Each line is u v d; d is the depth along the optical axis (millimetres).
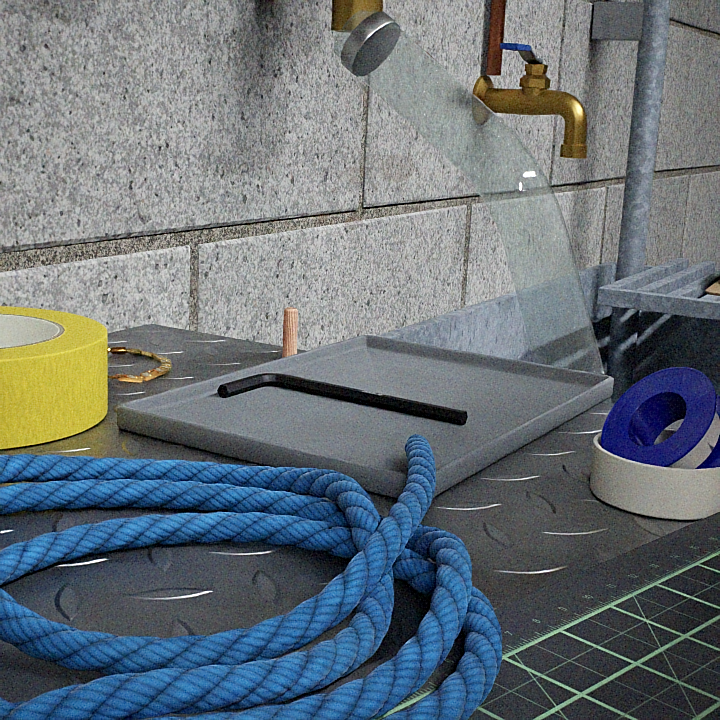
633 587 357
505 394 583
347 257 957
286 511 400
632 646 318
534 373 624
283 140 848
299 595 348
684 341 1483
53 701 244
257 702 264
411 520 352
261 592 349
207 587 350
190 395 544
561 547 396
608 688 295
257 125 817
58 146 652
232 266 815
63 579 351
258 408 535
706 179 2027
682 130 1836
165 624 325
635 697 291
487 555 385
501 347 1201
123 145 698
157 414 492
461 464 453
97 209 687
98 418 511
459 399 569
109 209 696
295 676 271
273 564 370
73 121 659
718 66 1986
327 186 912
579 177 1434
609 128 1509
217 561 370
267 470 422
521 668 303
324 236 920
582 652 313
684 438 427
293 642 301
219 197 790
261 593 348
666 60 1704
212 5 753
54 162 651
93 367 501
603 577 364
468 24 1091
